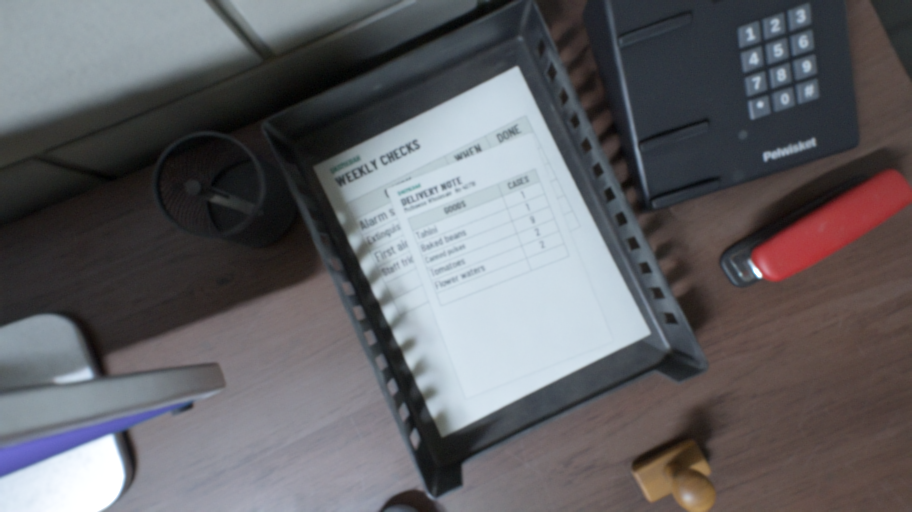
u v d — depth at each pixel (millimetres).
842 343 565
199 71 485
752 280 560
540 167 569
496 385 558
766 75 535
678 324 521
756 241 561
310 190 566
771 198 572
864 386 563
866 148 574
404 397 555
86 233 572
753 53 527
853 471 560
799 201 572
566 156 571
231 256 571
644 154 541
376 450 561
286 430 562
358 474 560
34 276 570
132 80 462
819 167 574
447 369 560
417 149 571
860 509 558
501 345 560
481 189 568
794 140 549
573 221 567
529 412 558
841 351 565
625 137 550
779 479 559
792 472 560
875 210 520
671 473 528
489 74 575
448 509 558
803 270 569
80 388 296
